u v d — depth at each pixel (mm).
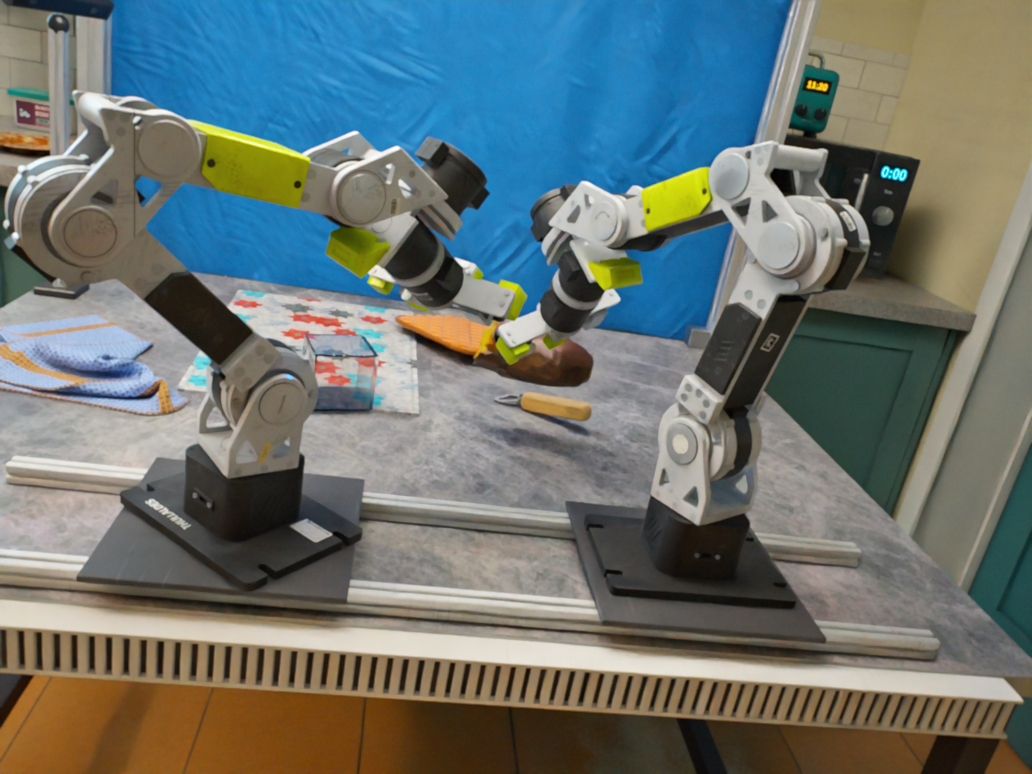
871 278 2092
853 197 1922
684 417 760
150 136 550
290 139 1465
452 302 803
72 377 1014
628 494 994
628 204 795
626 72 1488
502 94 1483
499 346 928
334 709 1668
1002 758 1880
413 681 678
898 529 1034
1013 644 833
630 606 732
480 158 1518
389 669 675
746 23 1478
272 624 673
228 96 1436
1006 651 819
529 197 1545
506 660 682
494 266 1592
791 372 1932
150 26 1388
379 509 841
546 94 1484
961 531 2048
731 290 1613
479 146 1509
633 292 1645
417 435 1045
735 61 1499
